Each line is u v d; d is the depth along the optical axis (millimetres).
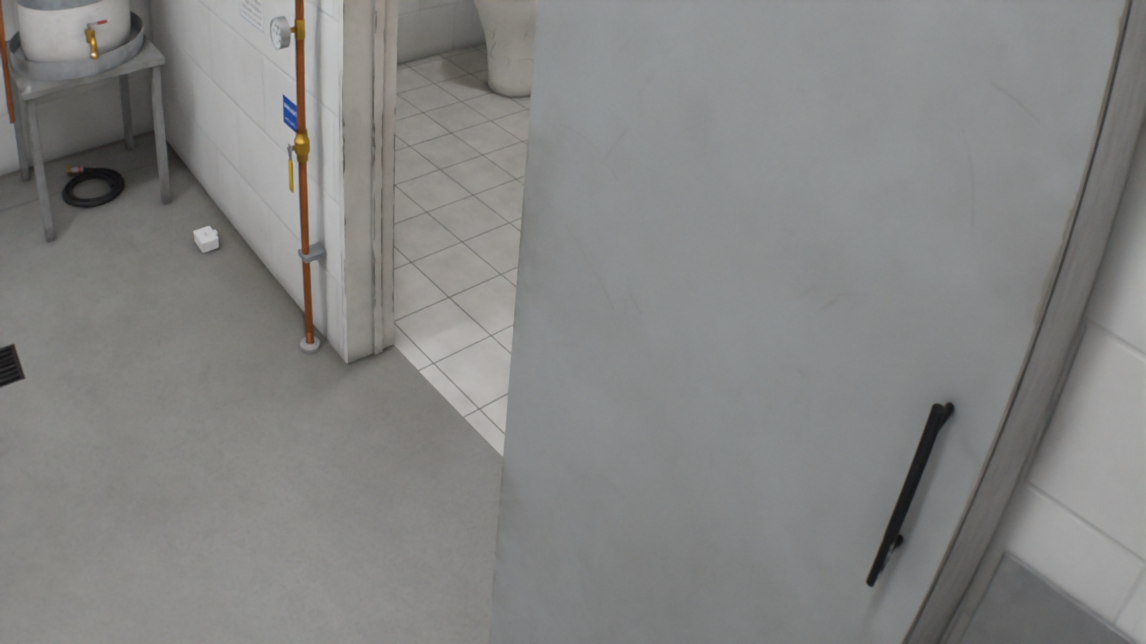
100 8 2559
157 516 1806
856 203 667
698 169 794
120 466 1911
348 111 2058
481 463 2067
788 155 712
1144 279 753
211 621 1601
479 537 1875
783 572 796
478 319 2538
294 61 2205
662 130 819
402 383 2282
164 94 3192
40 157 2528
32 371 2128
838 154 673
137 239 2706
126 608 1586
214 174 2881
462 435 2142
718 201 782
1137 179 746
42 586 1581
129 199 2901
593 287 941
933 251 618
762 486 801
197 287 2534
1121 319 781
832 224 689
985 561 960
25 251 2575
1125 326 778
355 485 1969
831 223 690
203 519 1822
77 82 2527
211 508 1853
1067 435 850
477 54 4223
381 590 1728
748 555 831
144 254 2642
